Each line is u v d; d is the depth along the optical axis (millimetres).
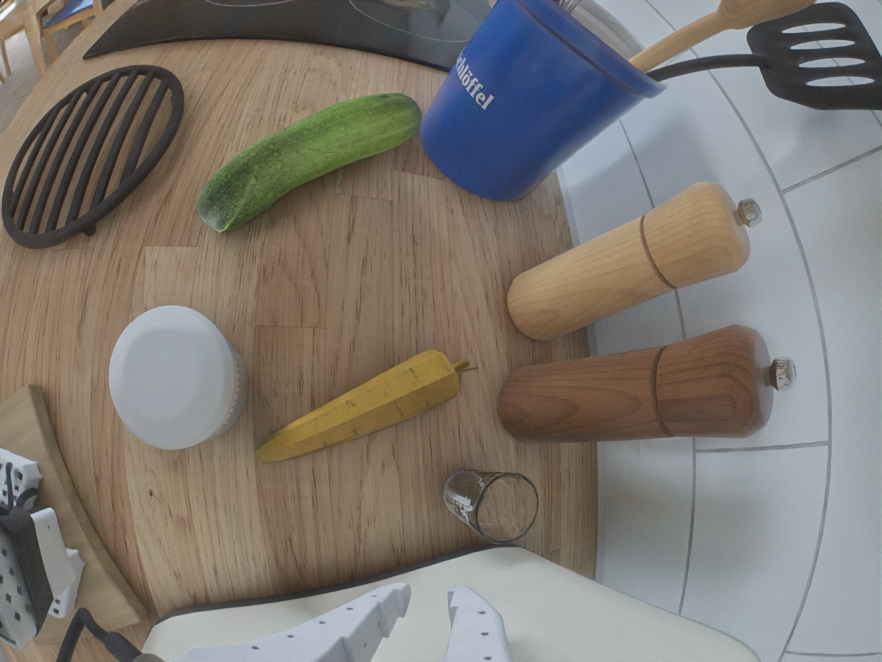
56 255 120
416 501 199
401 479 198
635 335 246
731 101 144
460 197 259
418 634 111
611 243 170
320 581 163
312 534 169
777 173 129
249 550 151
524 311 238
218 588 136
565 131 187
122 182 136
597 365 169
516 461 234
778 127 118
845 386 97
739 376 95
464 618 67
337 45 239
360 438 194
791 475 122
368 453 194
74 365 122
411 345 218
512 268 266
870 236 77
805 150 105
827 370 109
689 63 125
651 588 195
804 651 58
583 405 166
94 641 72
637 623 92
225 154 186
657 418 131
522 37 138
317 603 138
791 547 107
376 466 194
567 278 199
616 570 232
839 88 55
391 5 281
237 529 151
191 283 167
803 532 103
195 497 145
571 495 249
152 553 123
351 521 180
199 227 173
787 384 87
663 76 143
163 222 162
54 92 102
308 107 219
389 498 193
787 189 125
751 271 157
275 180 169
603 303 188
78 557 84
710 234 117
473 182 250
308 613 128
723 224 112
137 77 152
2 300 90
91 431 122
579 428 173
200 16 177
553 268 212
